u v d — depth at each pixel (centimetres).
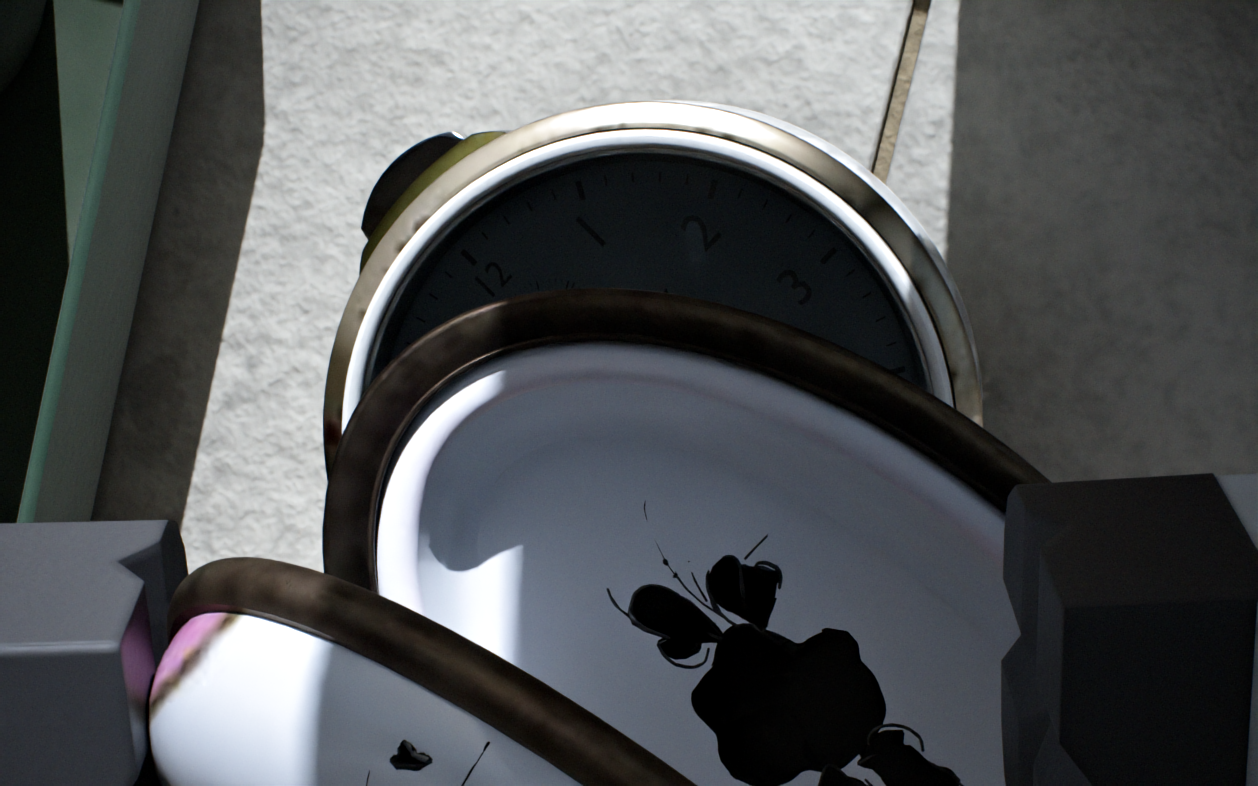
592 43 40.8
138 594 11.8
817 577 14.4
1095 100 39.3
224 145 42.1
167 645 12.5
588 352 13.7
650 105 35.2
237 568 11.5
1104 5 39.1
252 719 11.2
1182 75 39.0
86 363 40.2
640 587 14.4
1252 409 39.2
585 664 14.4
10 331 42.7
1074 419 39.8
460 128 41.3
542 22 40.9
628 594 14.4
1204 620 11.3
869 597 14.5
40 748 11.5
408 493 13.8
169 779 11.7
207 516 42.8
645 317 13.7
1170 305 39.3
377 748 10.9
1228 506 12.2
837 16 40.0
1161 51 39.0
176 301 42.5
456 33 41.2
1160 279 39.3
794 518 14.4
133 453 42.9
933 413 13.8
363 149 41.7
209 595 11.6
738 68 40.3
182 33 40.9
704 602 14.5
